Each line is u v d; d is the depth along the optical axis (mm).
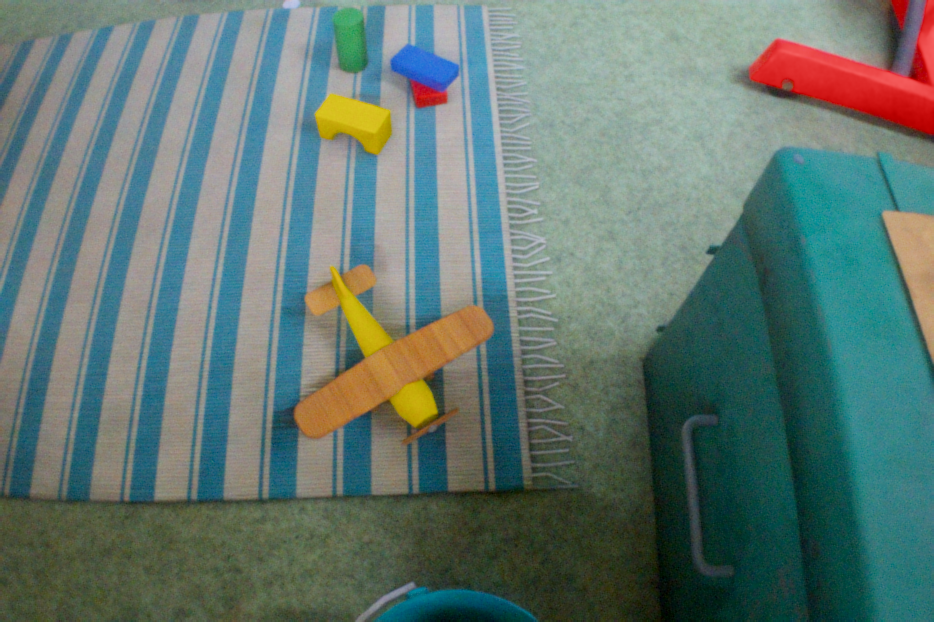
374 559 565
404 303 677
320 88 813
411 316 671
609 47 894
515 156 786
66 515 555
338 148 767
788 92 863
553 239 734
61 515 554
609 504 601
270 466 590
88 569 534
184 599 532
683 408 537
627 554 580
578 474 613
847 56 943
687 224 757
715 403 469
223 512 573
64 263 673
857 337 320
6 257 671
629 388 657
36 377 609
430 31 875
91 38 850
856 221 356
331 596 547
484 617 470
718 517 447
